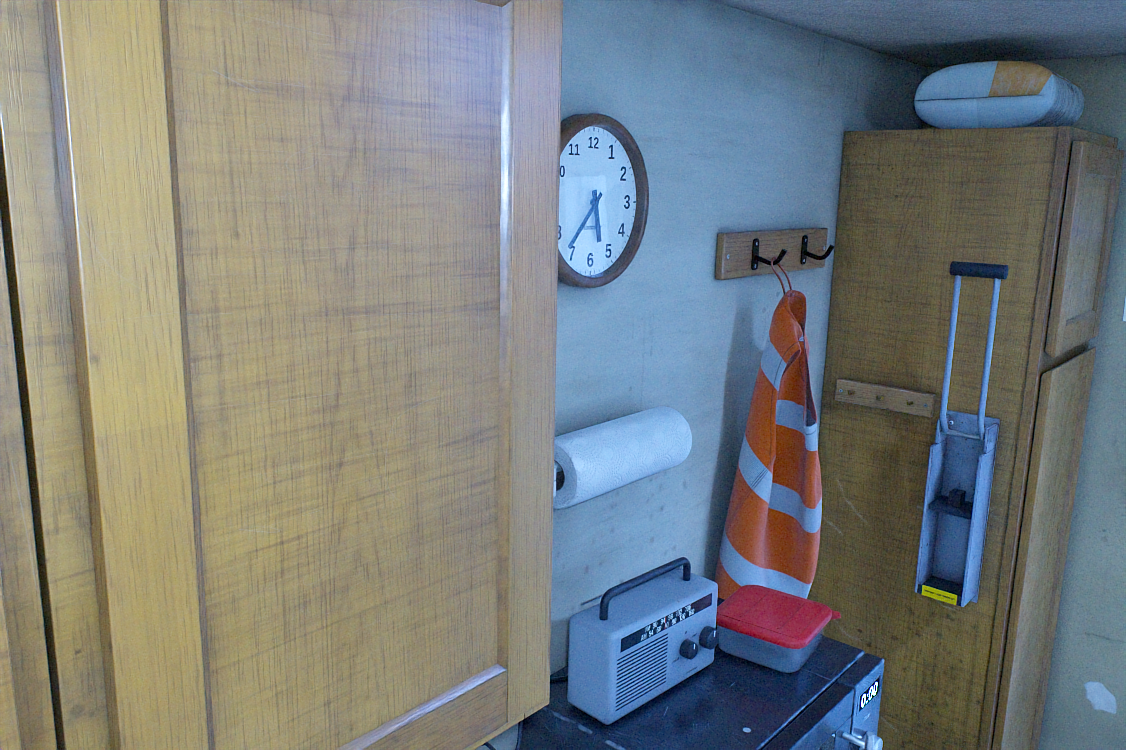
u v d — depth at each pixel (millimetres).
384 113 651
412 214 684
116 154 509
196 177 554
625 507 1523
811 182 1857
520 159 752
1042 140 1683
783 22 1670
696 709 1228
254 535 622
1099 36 1742
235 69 562
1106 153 1817
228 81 560
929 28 1698
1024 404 1765
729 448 1765
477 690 813
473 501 782
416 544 739
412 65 664
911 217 1863
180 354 555
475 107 716
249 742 645
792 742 1163
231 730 632
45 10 485
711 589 1302
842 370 2011
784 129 1739
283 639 654
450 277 723
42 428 521
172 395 555
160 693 579
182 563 577
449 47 687
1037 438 1782
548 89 765
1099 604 2146
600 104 1317
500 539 814
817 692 1277
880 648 2044
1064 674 2220
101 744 576
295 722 673
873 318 1947
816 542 1698
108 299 518
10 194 491
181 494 569
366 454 686
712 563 1783
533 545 841
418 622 754
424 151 684
